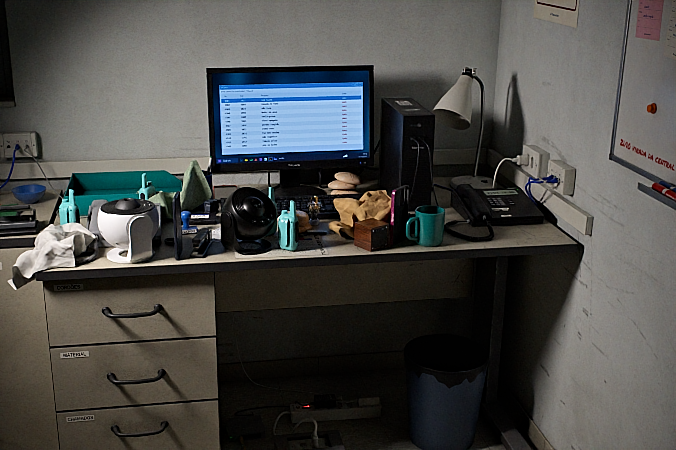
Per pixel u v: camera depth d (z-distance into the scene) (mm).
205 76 2779
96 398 2269
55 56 2676
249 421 2827
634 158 2075
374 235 2275
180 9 2700
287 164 2684
